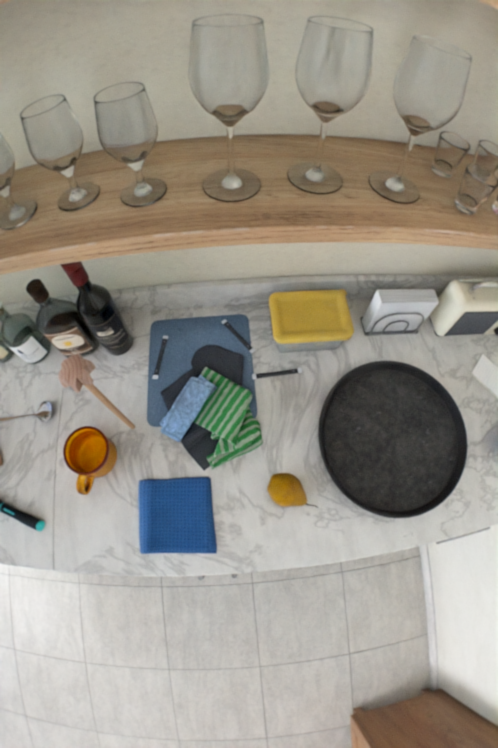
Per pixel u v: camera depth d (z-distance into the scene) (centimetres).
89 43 30.5
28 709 101.0
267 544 63.3
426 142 47.9
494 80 35.1
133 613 129.5
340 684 115.8
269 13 30.0
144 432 72.4
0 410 73.5
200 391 72.8
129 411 74.3
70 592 131.5
